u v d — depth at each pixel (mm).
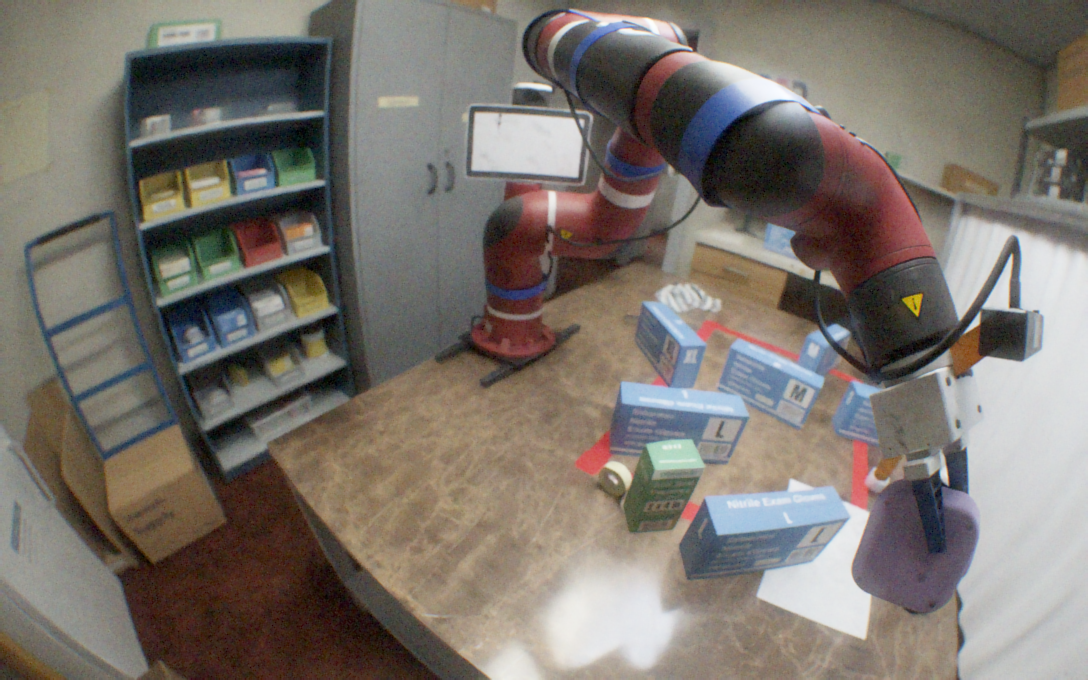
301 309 1411
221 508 1167
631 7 1932
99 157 690
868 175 194
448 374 917
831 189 188
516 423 794
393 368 1723
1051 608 147
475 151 791
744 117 182
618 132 623
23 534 292
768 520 464
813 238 243
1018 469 369
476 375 925
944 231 1392
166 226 1012
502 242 811
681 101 210
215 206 969
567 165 817
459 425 771
